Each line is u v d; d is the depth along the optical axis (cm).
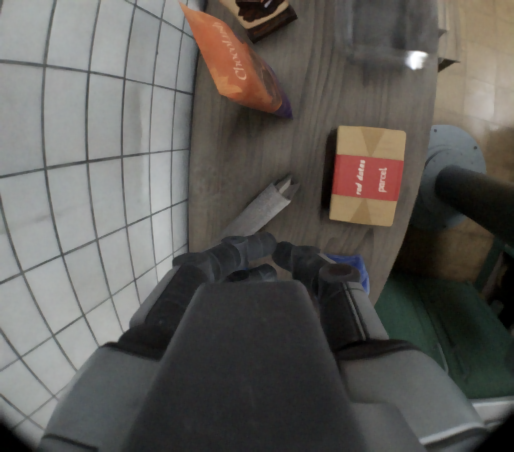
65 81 15.4
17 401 9.0
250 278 12.1
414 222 89.2
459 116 74.9
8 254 12.1
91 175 20.8
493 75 62.1
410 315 64.0
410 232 94.7
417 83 21.4
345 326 5.4
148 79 25.6
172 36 27.2
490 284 70.5
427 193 77.1
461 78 70.3
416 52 20.5
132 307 29.2
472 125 72.7
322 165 28.4
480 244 78.8
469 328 50.9
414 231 93.8
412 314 64.4
